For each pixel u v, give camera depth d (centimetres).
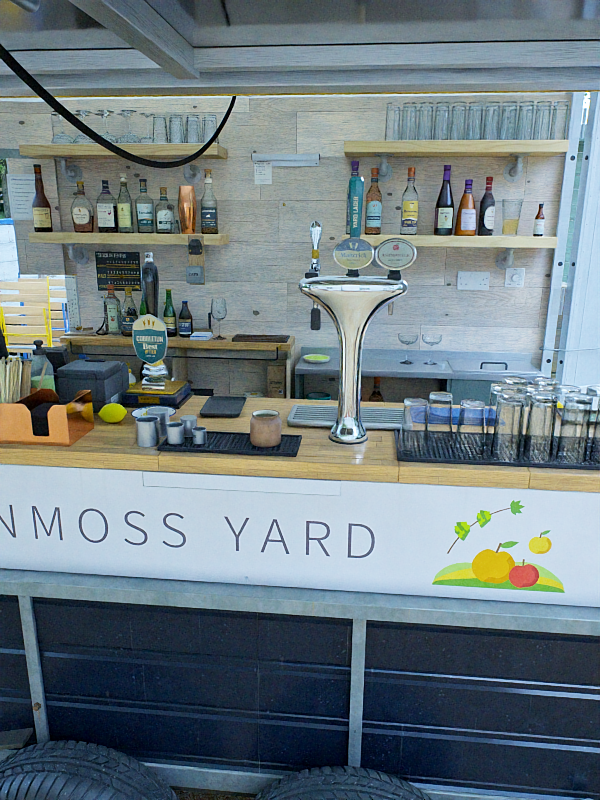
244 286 304.1
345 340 148.0
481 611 141.6
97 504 148.8
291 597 146.2
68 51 109.0
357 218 149.8
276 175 288.6
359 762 161.9
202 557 149.8
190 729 166.3
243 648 157.6
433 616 142.6
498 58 102.6
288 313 305.5
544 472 136.4
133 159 72.9
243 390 318.6
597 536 138.2
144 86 118.1
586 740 155.1
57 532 152.0
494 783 161.6
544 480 136.3
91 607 159.0
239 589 149.2
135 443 151.9
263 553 147.8
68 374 171.6
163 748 169.0
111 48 108.1
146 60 108.1
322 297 144.7
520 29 95.3
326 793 144.2
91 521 150.2
